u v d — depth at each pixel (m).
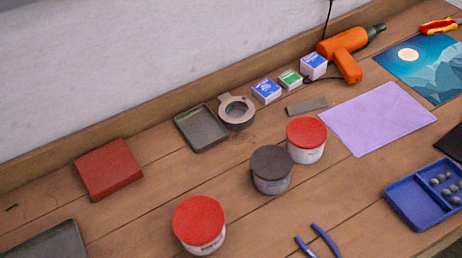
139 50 1.010
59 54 0.909
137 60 1.027
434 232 0.923
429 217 0.942
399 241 0.914
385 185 1.007
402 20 1.420
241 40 1.169
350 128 1.124
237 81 1.247
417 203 0.966
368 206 0.976
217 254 0.923
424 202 0.967
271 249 0.921
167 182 1.058
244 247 0.928
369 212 0.963
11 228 1.007
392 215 0.955
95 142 1.111
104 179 1.037
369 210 0.966
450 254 1.781
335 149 1.087
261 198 1.007
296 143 1.004
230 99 1.190
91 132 1.080
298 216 0.969
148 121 1.162
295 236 0.921
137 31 0.970
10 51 0.852
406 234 0.924
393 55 1.305
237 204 1.001
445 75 1.230
